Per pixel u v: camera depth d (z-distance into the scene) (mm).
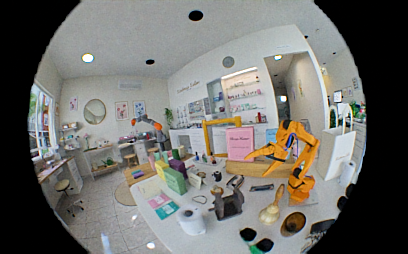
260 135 1455
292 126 166
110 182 1311
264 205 214
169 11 776
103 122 1859
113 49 1131
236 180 406
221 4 683
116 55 1357
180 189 380
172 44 1704
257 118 1611
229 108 2037
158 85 3318
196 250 100
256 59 1483
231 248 90
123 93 2342
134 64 2019
